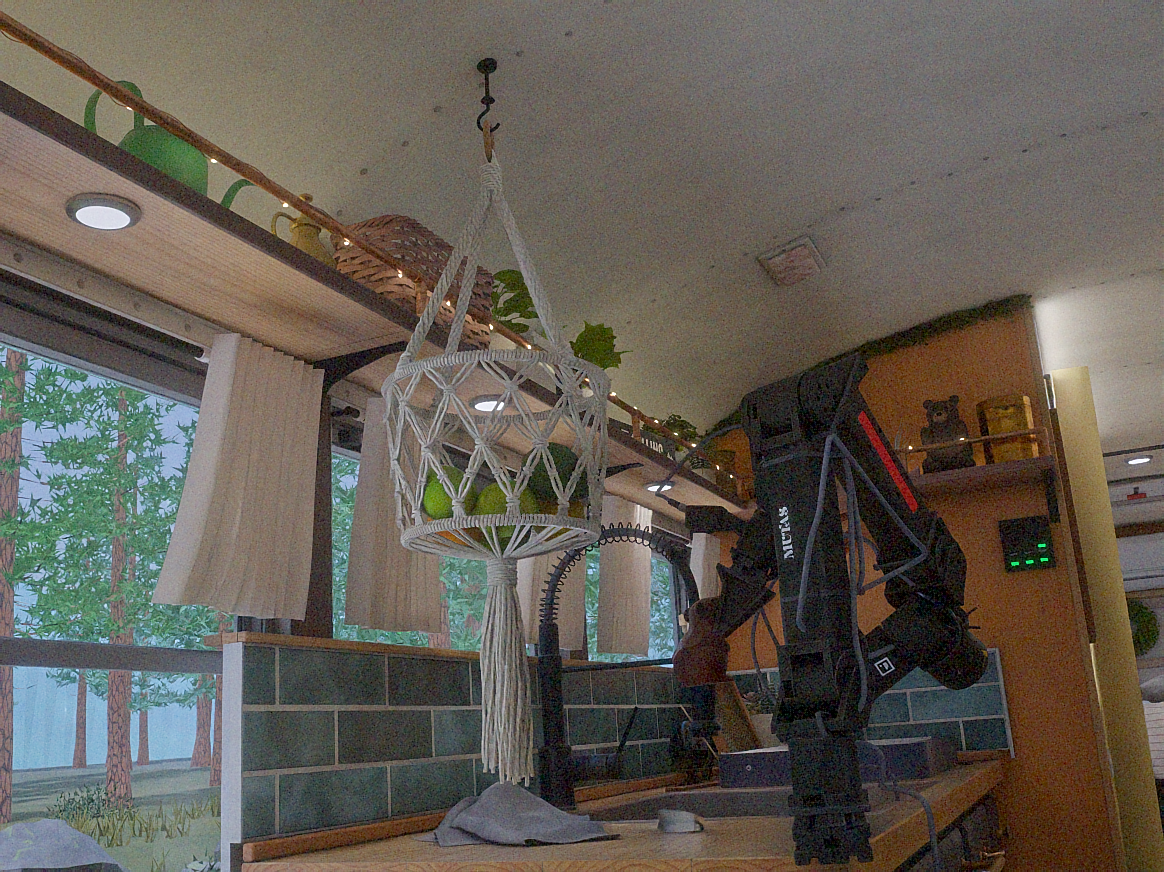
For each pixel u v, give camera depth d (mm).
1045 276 2461
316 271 1167
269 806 1211
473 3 1290
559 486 1162
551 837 1185
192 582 1143
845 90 1640
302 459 1293
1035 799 2333
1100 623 2869
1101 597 2881
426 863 1067
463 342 1441
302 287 1188
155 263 1107
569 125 1557
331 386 1413
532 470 1147
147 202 984
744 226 1972
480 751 1639
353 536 1413
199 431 1175
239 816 1170
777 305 2326
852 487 1062
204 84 1219
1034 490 2467
